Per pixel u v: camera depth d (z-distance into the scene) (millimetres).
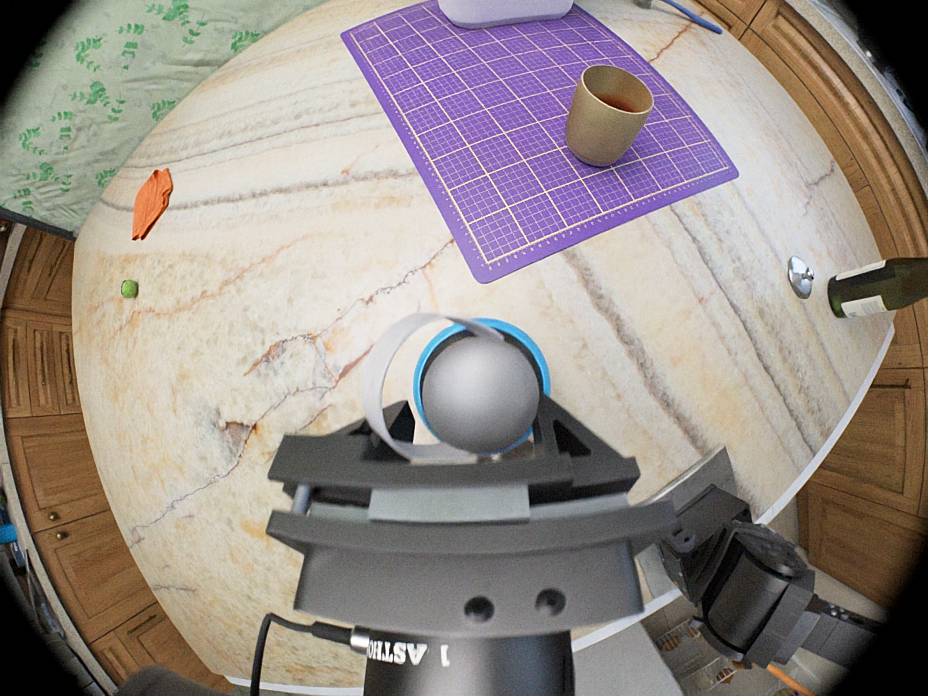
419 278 321
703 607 149
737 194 294
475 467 73
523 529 58
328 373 322
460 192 322
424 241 324
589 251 307
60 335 642
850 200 262
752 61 303
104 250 402
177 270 360
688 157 302
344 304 326
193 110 404
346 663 288
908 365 230
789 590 84
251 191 355
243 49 405
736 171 293
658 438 285
